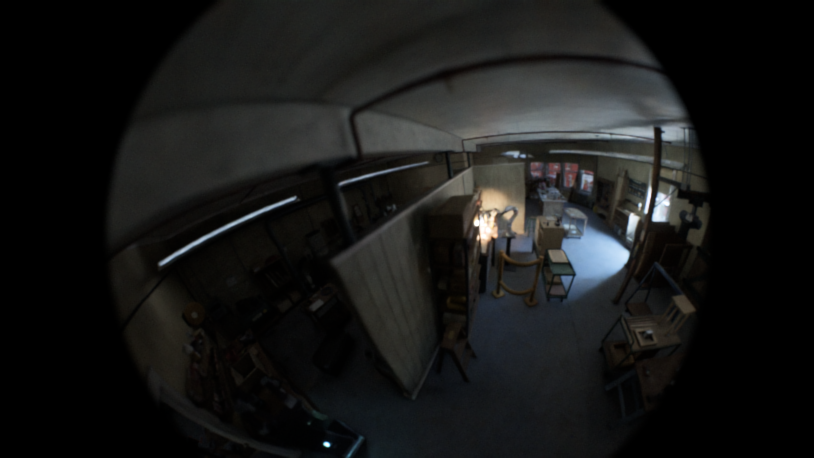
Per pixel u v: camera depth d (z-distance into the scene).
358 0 0.160
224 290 2.688
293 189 4.411
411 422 1.445
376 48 0.363
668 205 1.297
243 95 0.323
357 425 1.433
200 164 0.281
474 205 2.248
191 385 0.422
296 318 3.598
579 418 0.757
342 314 3.399
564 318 2.146
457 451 0.998
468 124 1.966
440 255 1.872
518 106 1.149
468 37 0.334
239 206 3.082
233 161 0.377
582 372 1.245
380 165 7.973
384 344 1.249
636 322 0.889
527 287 3.121
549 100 0.894
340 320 3.200
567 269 2.325
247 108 0.371
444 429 1.292
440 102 1.023
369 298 1.112
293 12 0.135
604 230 3.840
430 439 1.201
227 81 0.221
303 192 4.715
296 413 0.852
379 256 1.206
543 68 0.461
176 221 1.222
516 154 2.004
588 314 1.961
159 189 0.174
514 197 4.858
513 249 4.527
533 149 7.631
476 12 0.215
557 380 1.350
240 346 1.811
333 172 0.852
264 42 0.177
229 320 2.670
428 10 0.219
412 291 1.653
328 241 5.628
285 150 0.543
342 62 0.394
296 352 2.645
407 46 0.377
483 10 0.203
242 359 1.398
